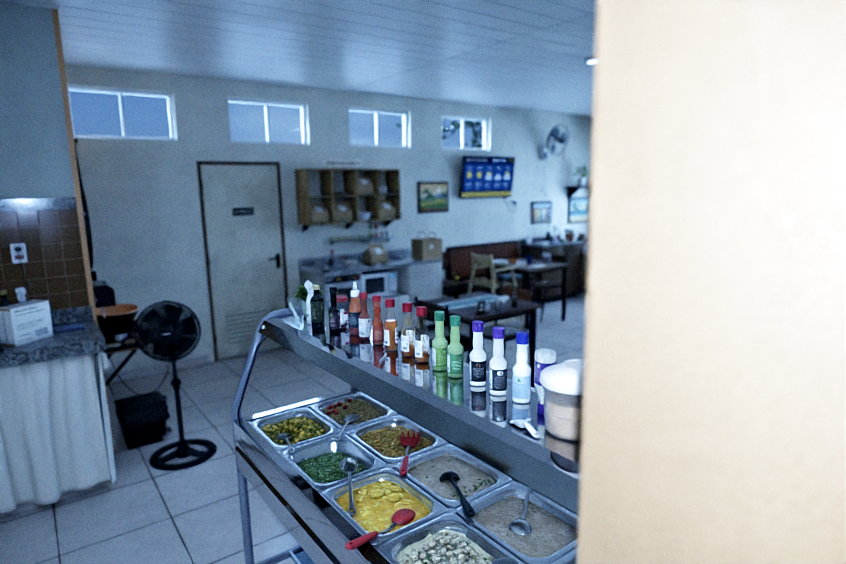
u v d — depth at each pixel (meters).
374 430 2.129
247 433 2.092
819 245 0.399
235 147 5.462
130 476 3.374
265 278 5.835
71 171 3.335
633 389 0.542
